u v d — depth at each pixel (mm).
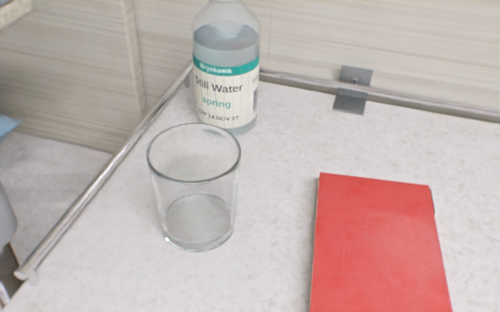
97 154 803
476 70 599
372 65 631
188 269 432
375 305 387
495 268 448
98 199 493
